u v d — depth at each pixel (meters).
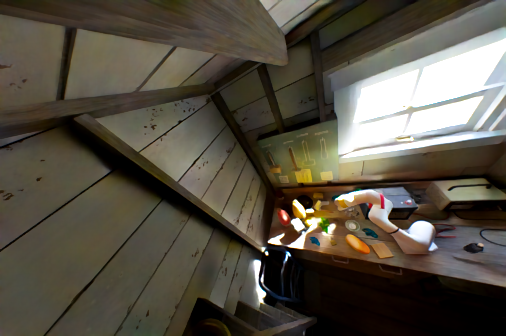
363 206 1.004
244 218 1.139
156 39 0.121
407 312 1.130
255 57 0.314
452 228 0.799
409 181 1.101
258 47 0.273
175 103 0.696
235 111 1.051
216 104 0.957
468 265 0.687
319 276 1.542
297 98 0.859
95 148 0.432
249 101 0.962
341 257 1.018
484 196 0.735
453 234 0.781
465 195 0.772
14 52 0.189
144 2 0.086
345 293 1.361
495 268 0.648
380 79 0.738
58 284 0.349
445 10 0.452
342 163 1.148
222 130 1.013
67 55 0.236
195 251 0.703
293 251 1.616
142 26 0.102
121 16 0.088
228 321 0.499
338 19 0.579
